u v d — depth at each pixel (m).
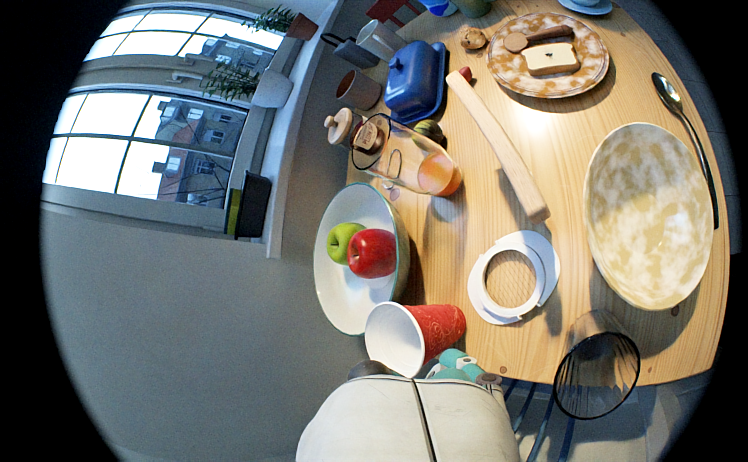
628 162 0.112
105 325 0.115
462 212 0.277
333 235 0.362
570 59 0.144
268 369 0.367
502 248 0.220
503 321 0.214
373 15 0.394
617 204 0.131
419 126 0.286
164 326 0.229
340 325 0.345
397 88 0.306
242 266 0.363
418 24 0.380
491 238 0.244
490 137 0.141
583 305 0.156
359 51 0.433
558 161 0.187
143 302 0.203
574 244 0.172
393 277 0.341
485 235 0.250
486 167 0.256
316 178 0.489
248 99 0.558
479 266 0.238
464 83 0.160
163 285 0.242
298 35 0.542
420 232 0.325
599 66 0.118
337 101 0.534
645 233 0.107
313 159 0.484
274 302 0.402
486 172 0.255
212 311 0.308
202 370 0.266
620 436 0.157
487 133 0.143
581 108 0.159
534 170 0.209
